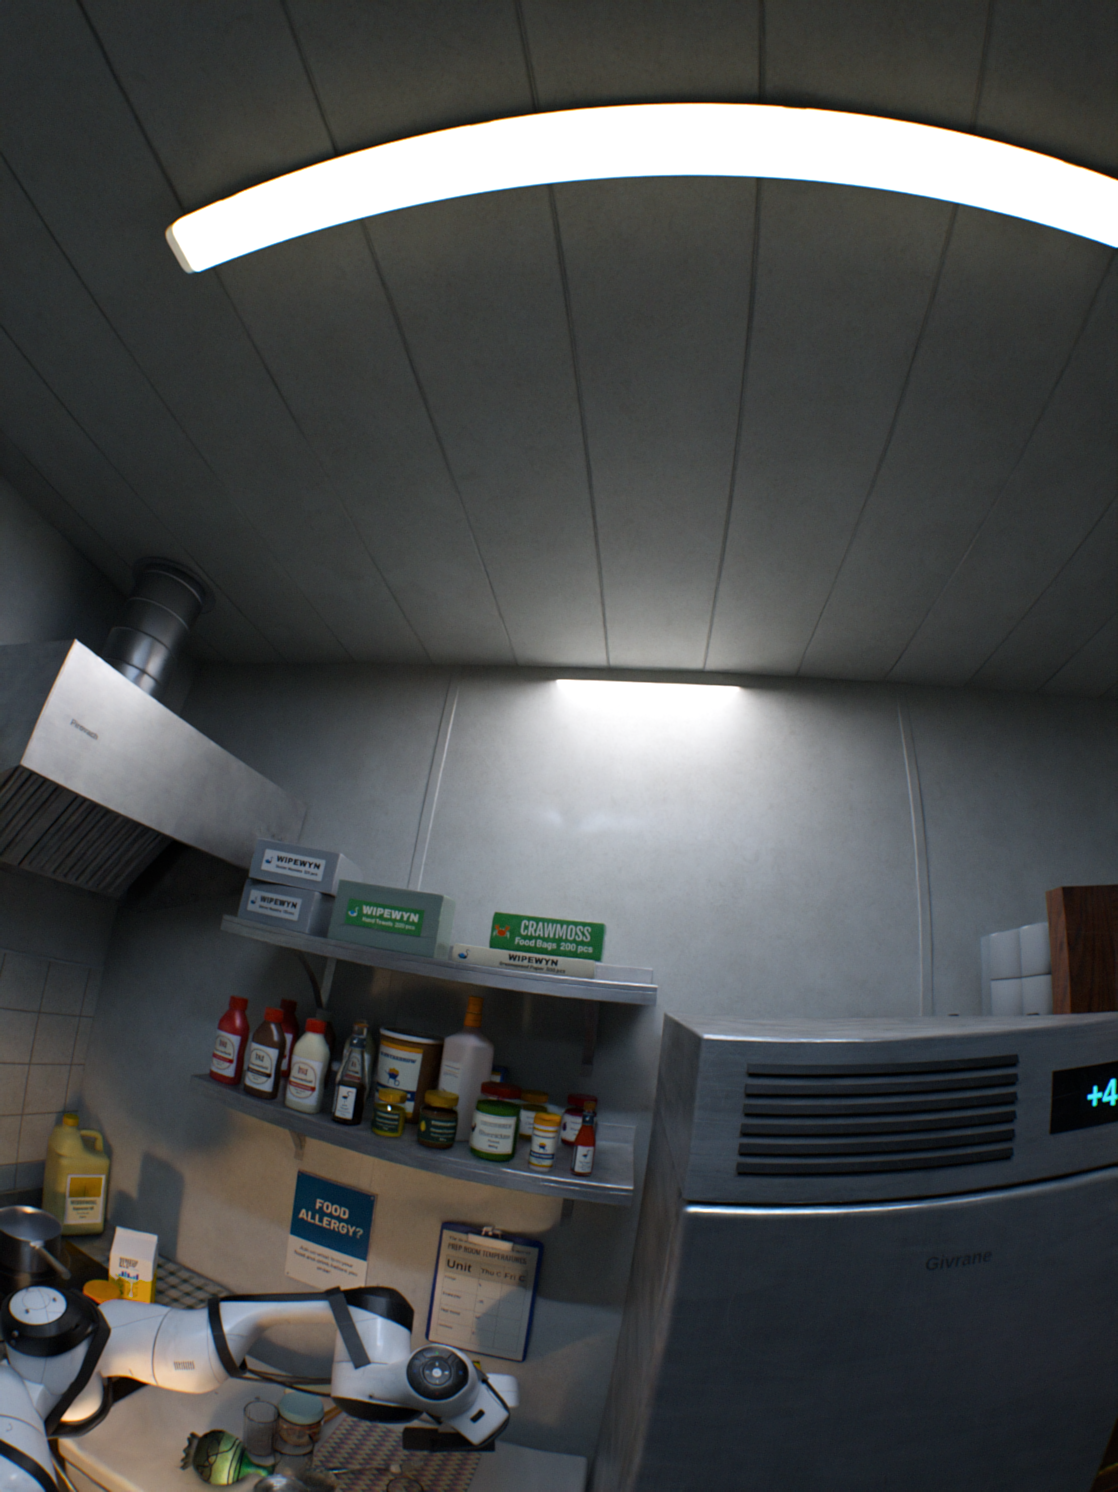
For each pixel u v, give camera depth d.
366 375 0.801
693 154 0.419
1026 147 0.314
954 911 1.100
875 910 1.144
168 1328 0.392
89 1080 1.226
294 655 1.683
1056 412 0.606
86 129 0.387
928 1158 0.398
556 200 0.532
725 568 1.111
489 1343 0.831
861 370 0.664
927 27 0.244
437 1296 0.897
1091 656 1.080
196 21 0.297
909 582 1.033
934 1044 0.448
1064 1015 0.551
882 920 1.131
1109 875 1.029
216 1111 1.162
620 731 1.447
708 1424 0.307
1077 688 1.209
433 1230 0.988
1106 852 1.054
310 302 0.680
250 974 1.315
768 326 0.642
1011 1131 0.386
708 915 1.215
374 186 0.482
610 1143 1.021
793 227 0.508
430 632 1.481
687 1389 0.332
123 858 1.344
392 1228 0.998
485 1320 0.860
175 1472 0.366
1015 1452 0.191
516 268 0.624
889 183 0.389
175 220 0.526
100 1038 1.281
